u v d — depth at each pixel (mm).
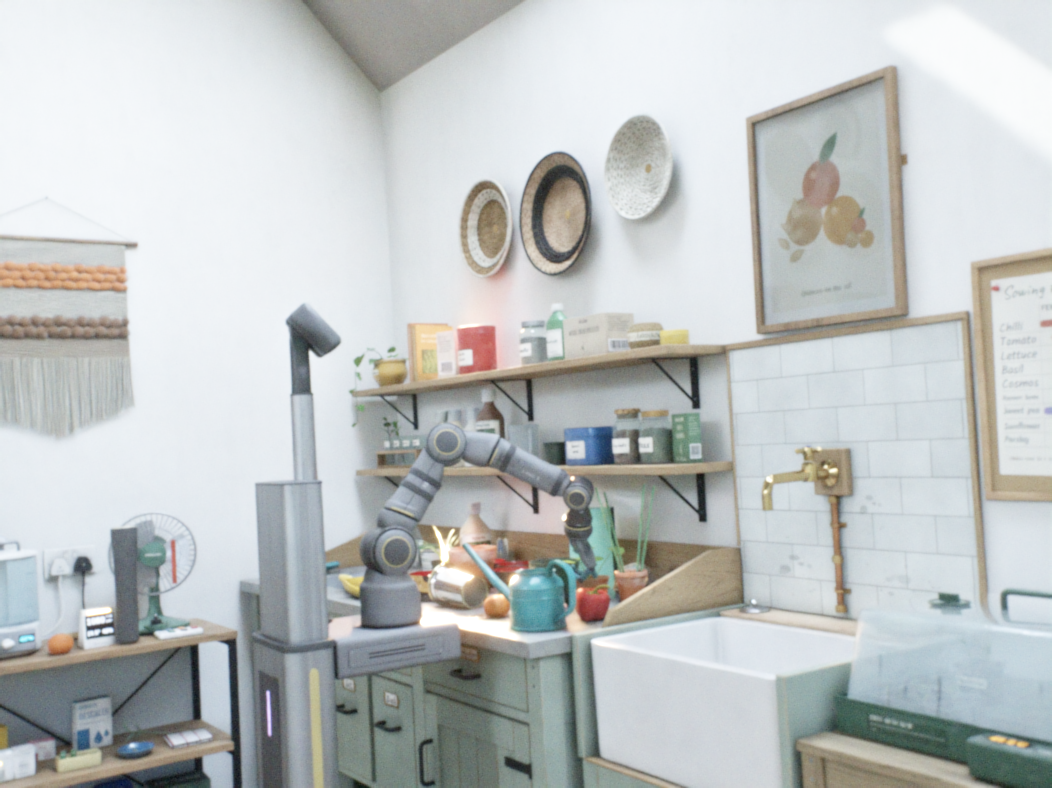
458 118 3682
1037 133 2024
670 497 2870
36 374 3415
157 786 3359
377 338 4079
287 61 3941
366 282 4066
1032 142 2033
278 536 2246
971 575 2148
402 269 4040
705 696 2055
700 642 2499
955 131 2160
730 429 2663
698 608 2573
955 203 2163
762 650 2422
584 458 2915
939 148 2189
